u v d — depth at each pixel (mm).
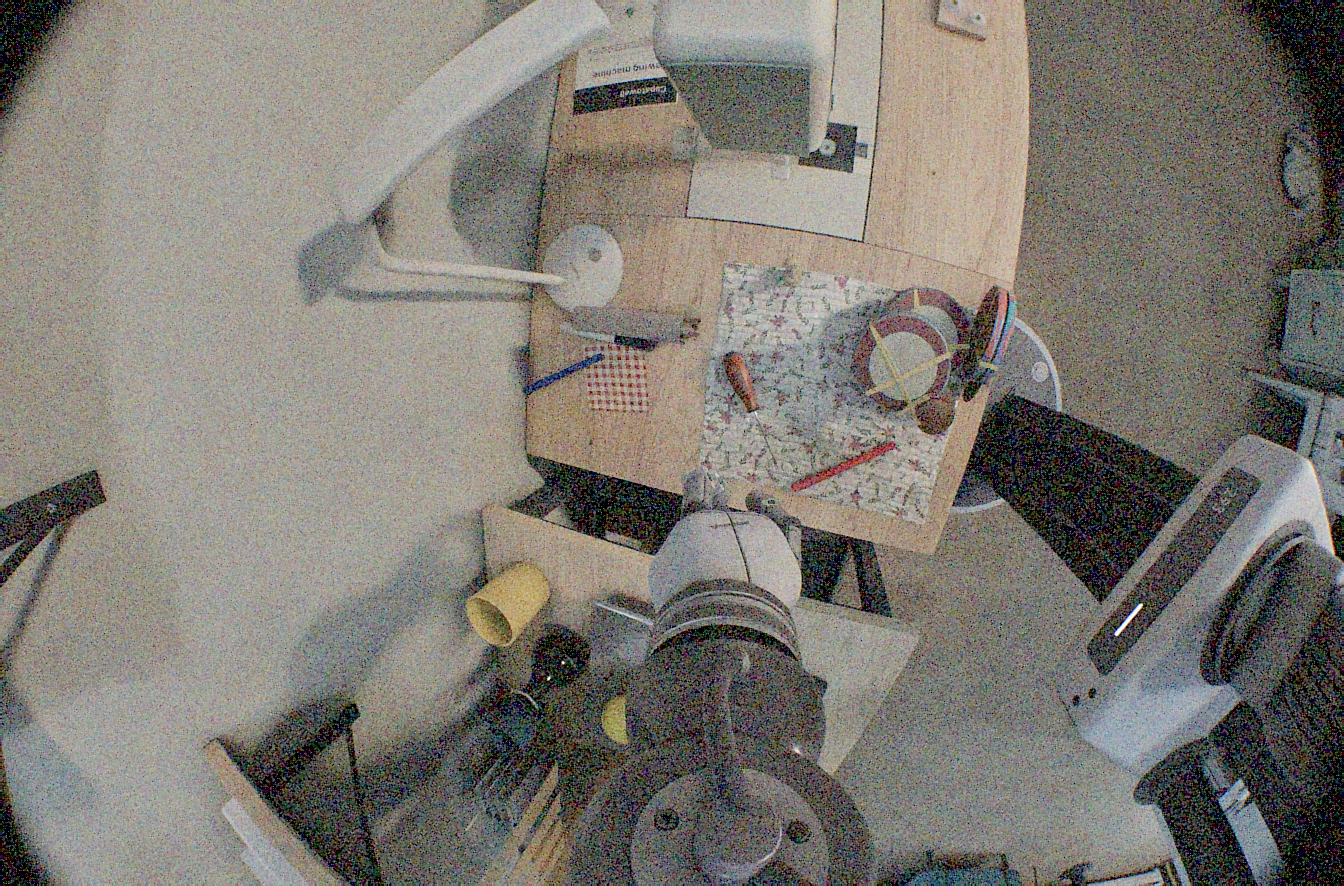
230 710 218
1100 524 400
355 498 353
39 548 78
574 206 500
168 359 162
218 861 160
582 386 575
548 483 741
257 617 254
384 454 381
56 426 90
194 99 111
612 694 526
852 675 453
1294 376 443
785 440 508
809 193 411
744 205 439
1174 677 141
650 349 515
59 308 79
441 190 355
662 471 575
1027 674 1173
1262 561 98
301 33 153
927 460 456
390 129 164
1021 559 1089
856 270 422
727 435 530
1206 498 150
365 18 191
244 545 241
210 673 204
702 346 507
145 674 147
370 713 392
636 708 109
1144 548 309
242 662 236
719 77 211
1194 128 430
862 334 388
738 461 536
